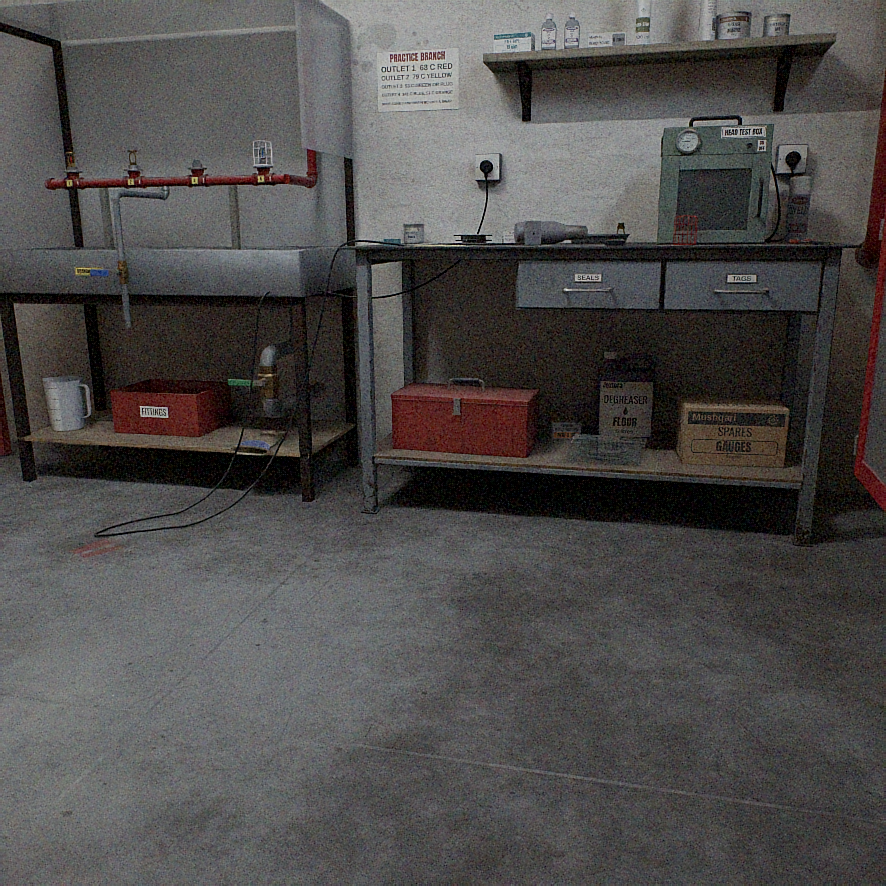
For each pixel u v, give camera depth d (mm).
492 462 2611
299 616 2019
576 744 1510
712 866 1221
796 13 2624
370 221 3106
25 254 2873
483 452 2683
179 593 2153
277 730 1560
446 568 2297
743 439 2518
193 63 3123
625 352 2998
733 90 2717
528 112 2859
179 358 3434
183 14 3088
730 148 2380
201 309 3357
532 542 2482
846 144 2677
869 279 2754
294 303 2702
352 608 2059
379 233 3109
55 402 3124
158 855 1251
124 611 2054
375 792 1386
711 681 1716
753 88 2702
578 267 2400
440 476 3152
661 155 2541
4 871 1223
